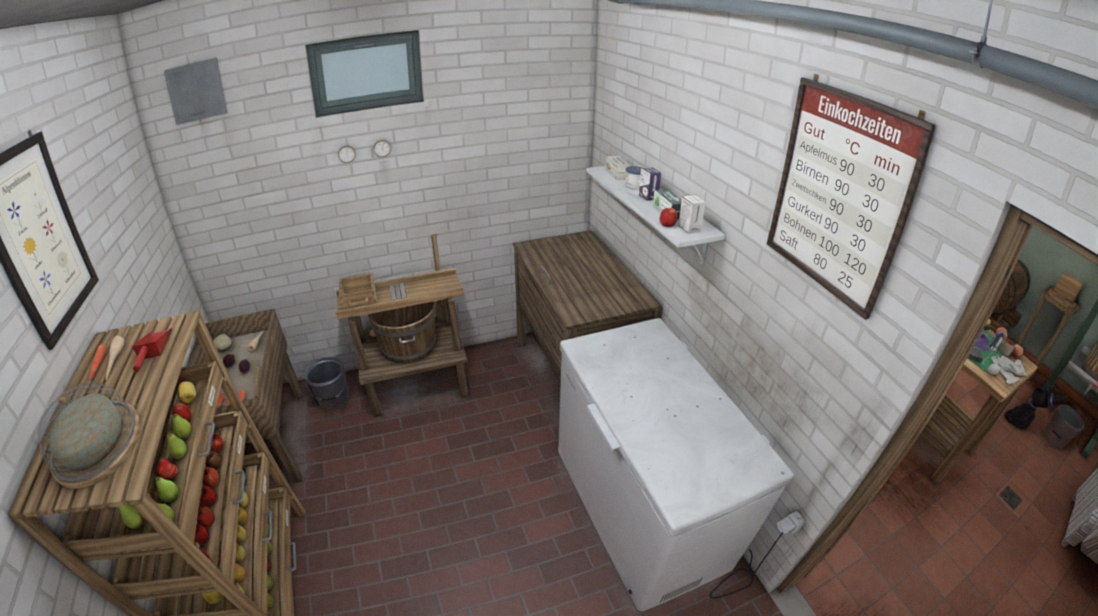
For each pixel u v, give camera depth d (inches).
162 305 81.60
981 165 34.97
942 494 91.30
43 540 33.34
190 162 85.92
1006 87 30.33
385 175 104.91
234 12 74.23
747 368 77.97
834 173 52.98
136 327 57.73
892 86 42.36
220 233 96.62
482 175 113.36
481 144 109.08
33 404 39.24
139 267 73.77
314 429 111.31
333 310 118.03
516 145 112.17
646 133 93.88
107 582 41.58
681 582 73.21
